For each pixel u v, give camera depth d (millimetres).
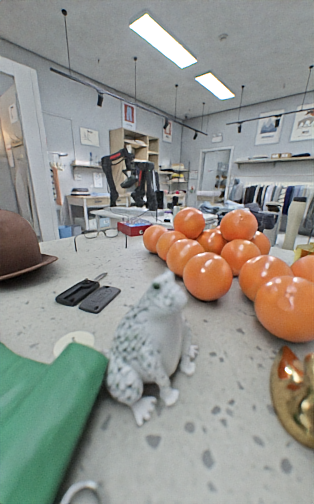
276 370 181
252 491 119
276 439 143
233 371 195
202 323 263
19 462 103
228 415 158
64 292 316
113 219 1862
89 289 324
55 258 397
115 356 170
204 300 301
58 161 3684
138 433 145
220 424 152
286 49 2886
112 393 158
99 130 4145
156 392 174
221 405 165
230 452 136
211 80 3692
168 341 163
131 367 162
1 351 201
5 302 301
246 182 4978
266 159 4640
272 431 148
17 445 108
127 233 708
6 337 233
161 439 142
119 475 124
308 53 2963
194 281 287
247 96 4409
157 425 150
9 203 3268
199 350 220
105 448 137
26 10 2310
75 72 3556
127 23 2471
